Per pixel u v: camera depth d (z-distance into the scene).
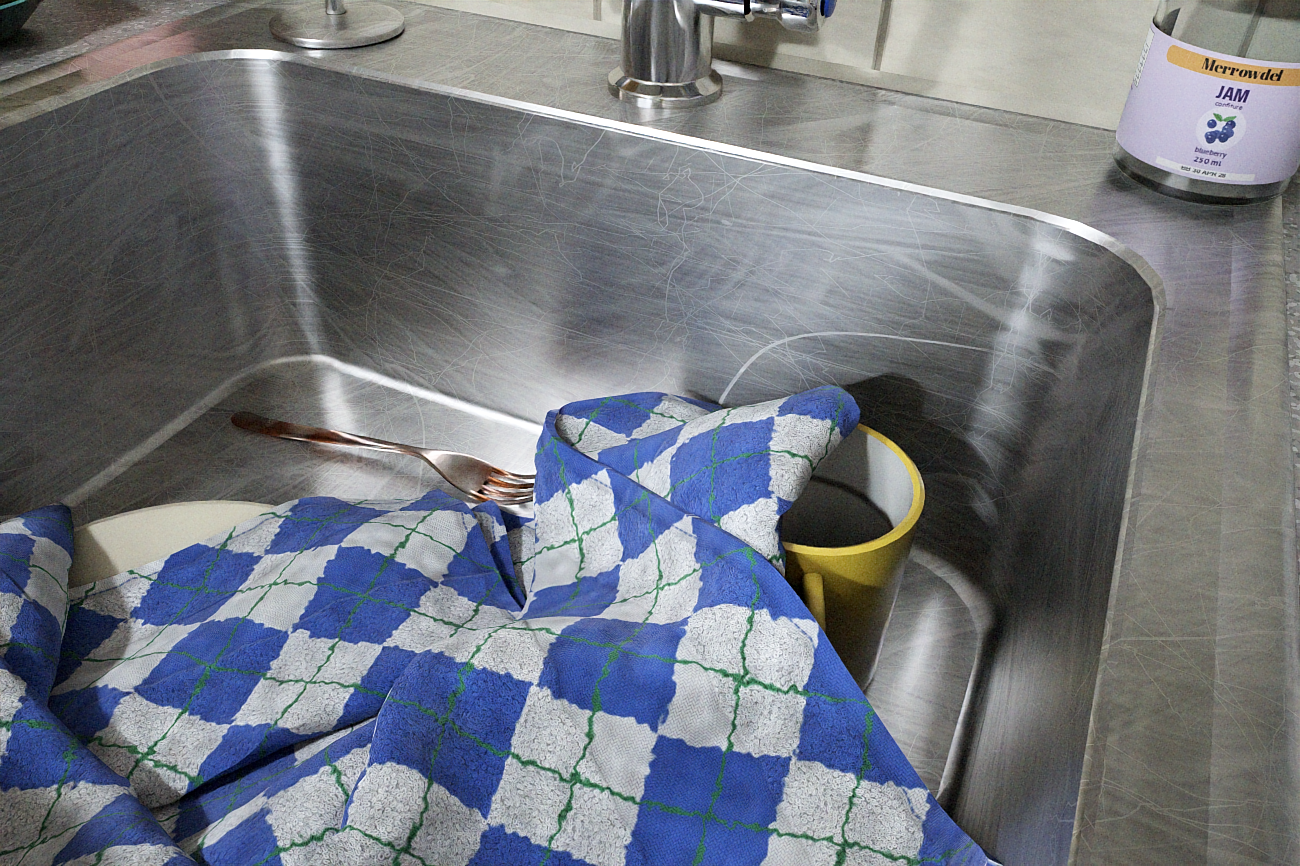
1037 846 0.217
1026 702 0.302
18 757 0.335
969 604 0.464
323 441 0.532
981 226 0.401
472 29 0.541
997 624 0.448
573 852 0.308
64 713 0.376
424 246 0.526
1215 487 0.266
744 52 0.522
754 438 0.368
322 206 0.543
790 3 0.422
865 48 0.497
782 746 0.315
